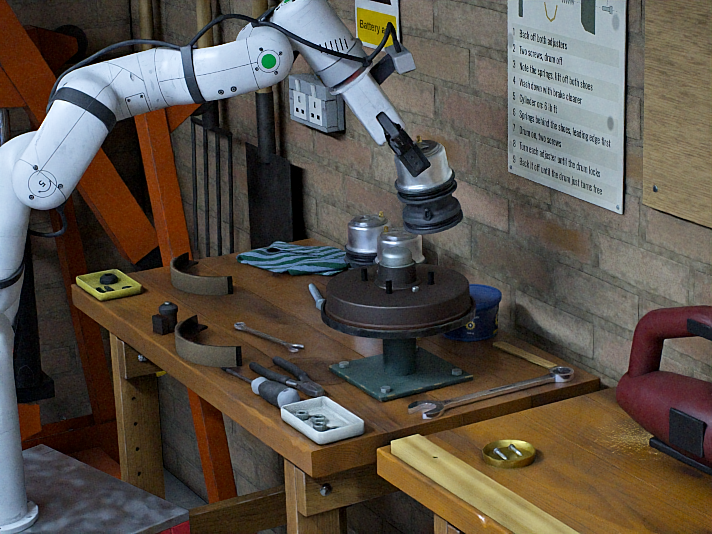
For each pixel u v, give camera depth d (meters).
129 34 4.219
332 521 2.649
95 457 4.178
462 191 3.066
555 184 2.810
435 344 2.864
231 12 3.736
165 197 3.476
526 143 2.860
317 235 3.570
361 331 2.611
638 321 2.699
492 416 2.617
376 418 2.581
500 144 2.941
